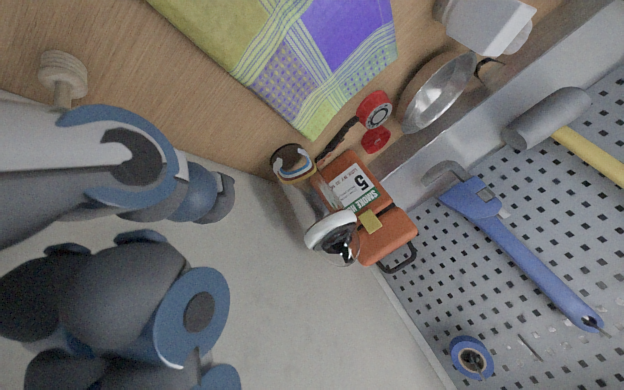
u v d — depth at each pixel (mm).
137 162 51
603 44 364
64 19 128
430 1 248
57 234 115
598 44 367
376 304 393
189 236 178
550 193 361
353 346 256
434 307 417
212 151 261
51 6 122
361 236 359
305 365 185
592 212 334
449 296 408
